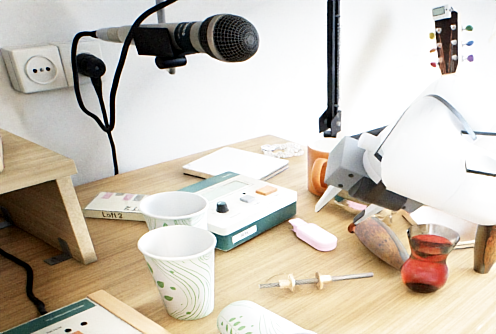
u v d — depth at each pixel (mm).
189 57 941
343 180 608
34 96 768
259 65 1077
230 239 746
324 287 716
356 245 816
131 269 698
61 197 619
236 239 757
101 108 807
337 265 764
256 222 780
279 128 1222
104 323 519
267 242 793
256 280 711
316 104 1278
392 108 1545
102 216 791
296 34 1110
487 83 1949
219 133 1090
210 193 806
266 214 793
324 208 904
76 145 862
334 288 717
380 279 747
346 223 869
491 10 1694
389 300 709
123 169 956
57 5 725
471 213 504
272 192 826
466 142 477
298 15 1086
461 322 689
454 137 469
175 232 604
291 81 1172
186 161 999
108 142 905
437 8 1314
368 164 588
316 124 1317
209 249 569
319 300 691
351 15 1208
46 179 581
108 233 763
